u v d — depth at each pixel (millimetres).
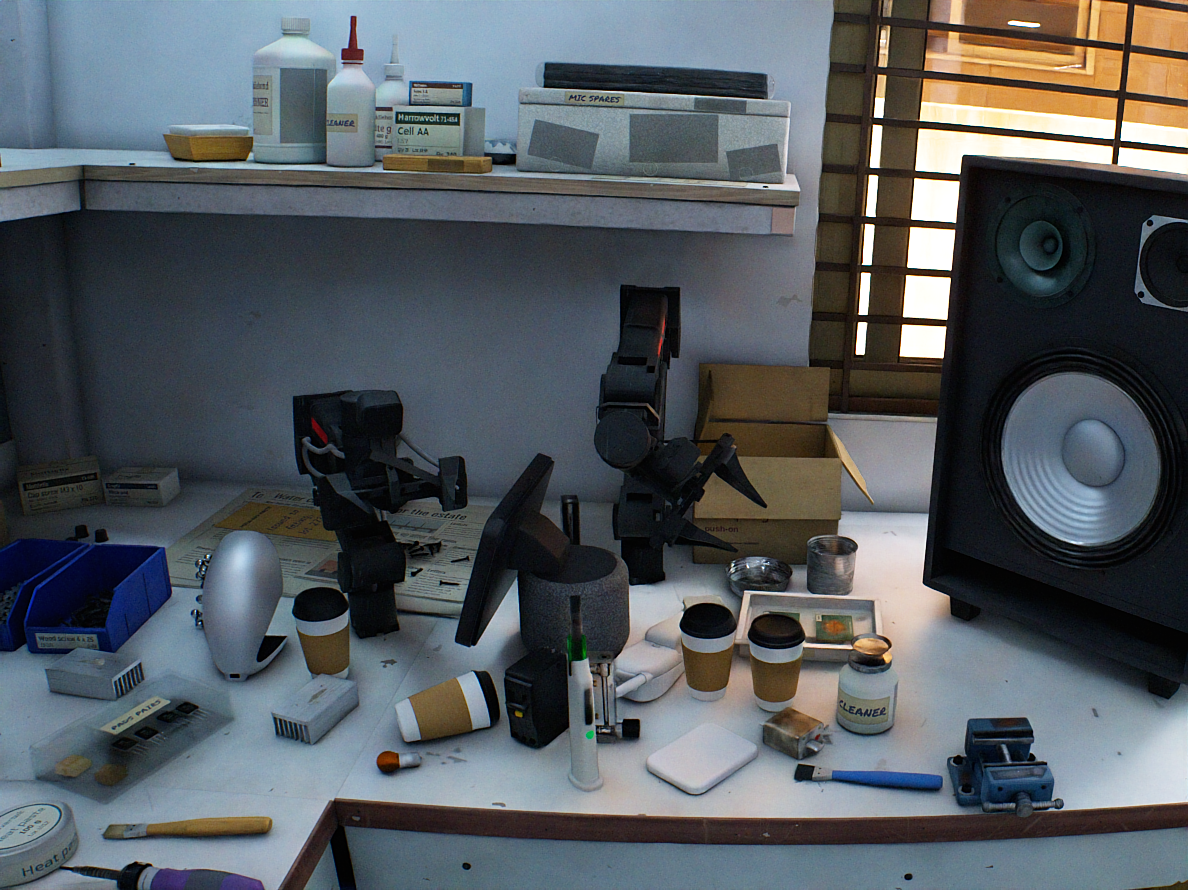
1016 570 1356
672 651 1194
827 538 1514
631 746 1062
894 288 1788
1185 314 1164
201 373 1550
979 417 1350
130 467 1495
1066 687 1275
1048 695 1253
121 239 1472
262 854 804
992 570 1466
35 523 1346
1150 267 1182
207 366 1549
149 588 1148
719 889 998
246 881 735
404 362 1607
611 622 1200
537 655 1052
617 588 1201
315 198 1214
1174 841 1073
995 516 1358
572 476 1703
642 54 1549
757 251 1658
